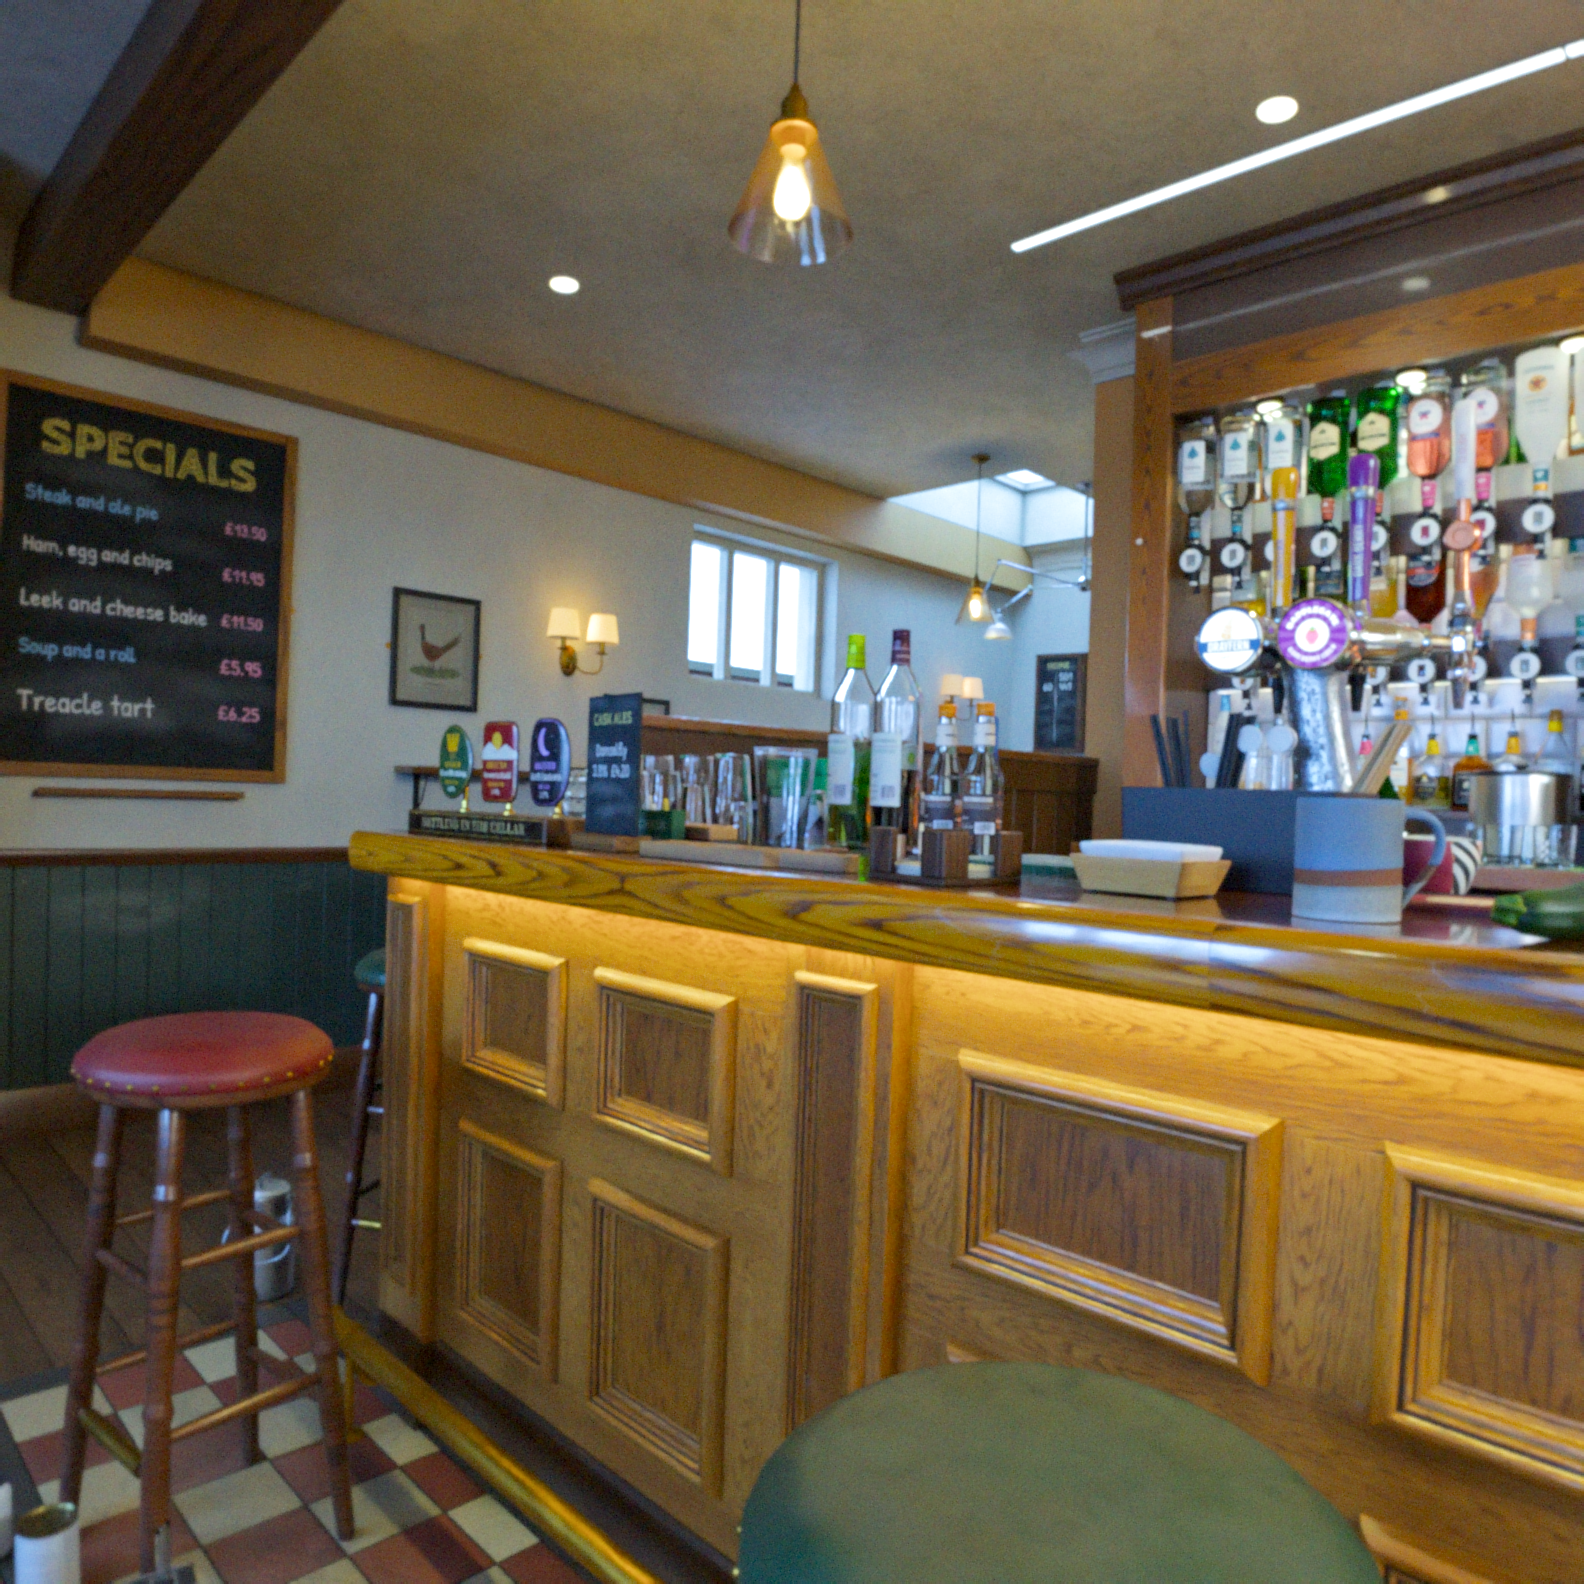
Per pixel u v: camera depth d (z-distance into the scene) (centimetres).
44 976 327.3
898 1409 63.4
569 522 456.8
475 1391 176.8
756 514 513.3
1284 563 143.9
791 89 162.4
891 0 211.8
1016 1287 105.1
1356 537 137.3
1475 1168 78.6
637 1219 147.5
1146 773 317.3
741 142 262.2
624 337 380.7
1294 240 286.7
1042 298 339.5
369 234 311.5
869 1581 49.2
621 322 368.4
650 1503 146.2
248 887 369.9
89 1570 146.5
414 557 408.7
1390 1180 82.1
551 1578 151.0
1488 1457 76.5
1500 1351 78.9
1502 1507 77.4
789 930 115.9
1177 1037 96.2
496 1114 176.0
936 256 315.6
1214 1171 94.7
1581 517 253.3
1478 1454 77.0
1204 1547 51.4
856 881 113.0
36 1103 324.8
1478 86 227.2
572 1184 160.8
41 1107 325.8
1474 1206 78.2
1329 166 260.7
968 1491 55.7
